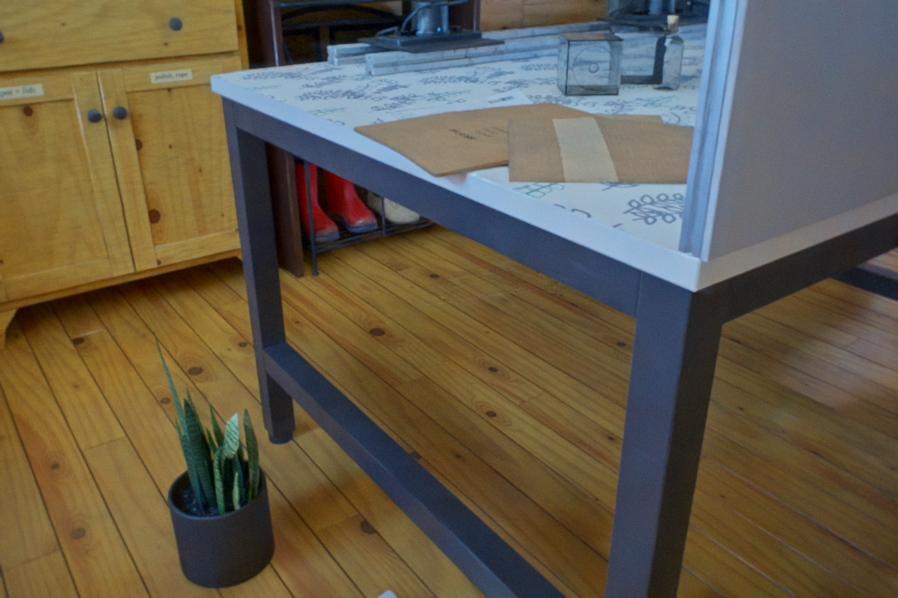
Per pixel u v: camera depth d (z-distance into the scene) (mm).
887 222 716
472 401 1665
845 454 1490
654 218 614
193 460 1130
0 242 1783
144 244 1976
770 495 1384
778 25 485
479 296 2148
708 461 1473
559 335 1937
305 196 2348
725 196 517
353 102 1044
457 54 1313
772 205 556
